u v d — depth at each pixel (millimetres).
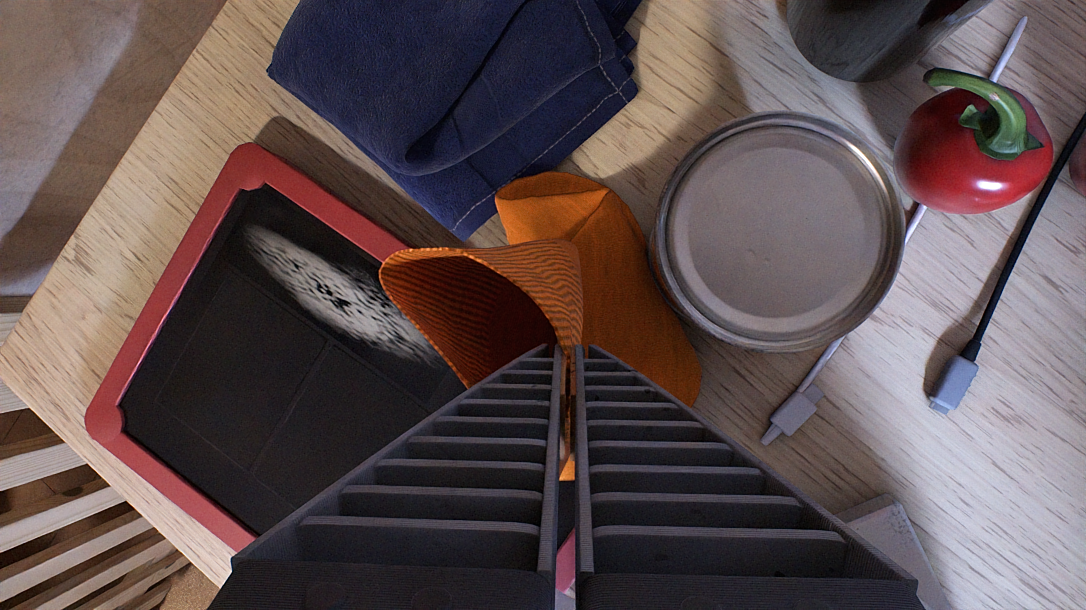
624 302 293
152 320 341
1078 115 282
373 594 73
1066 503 287
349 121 303
